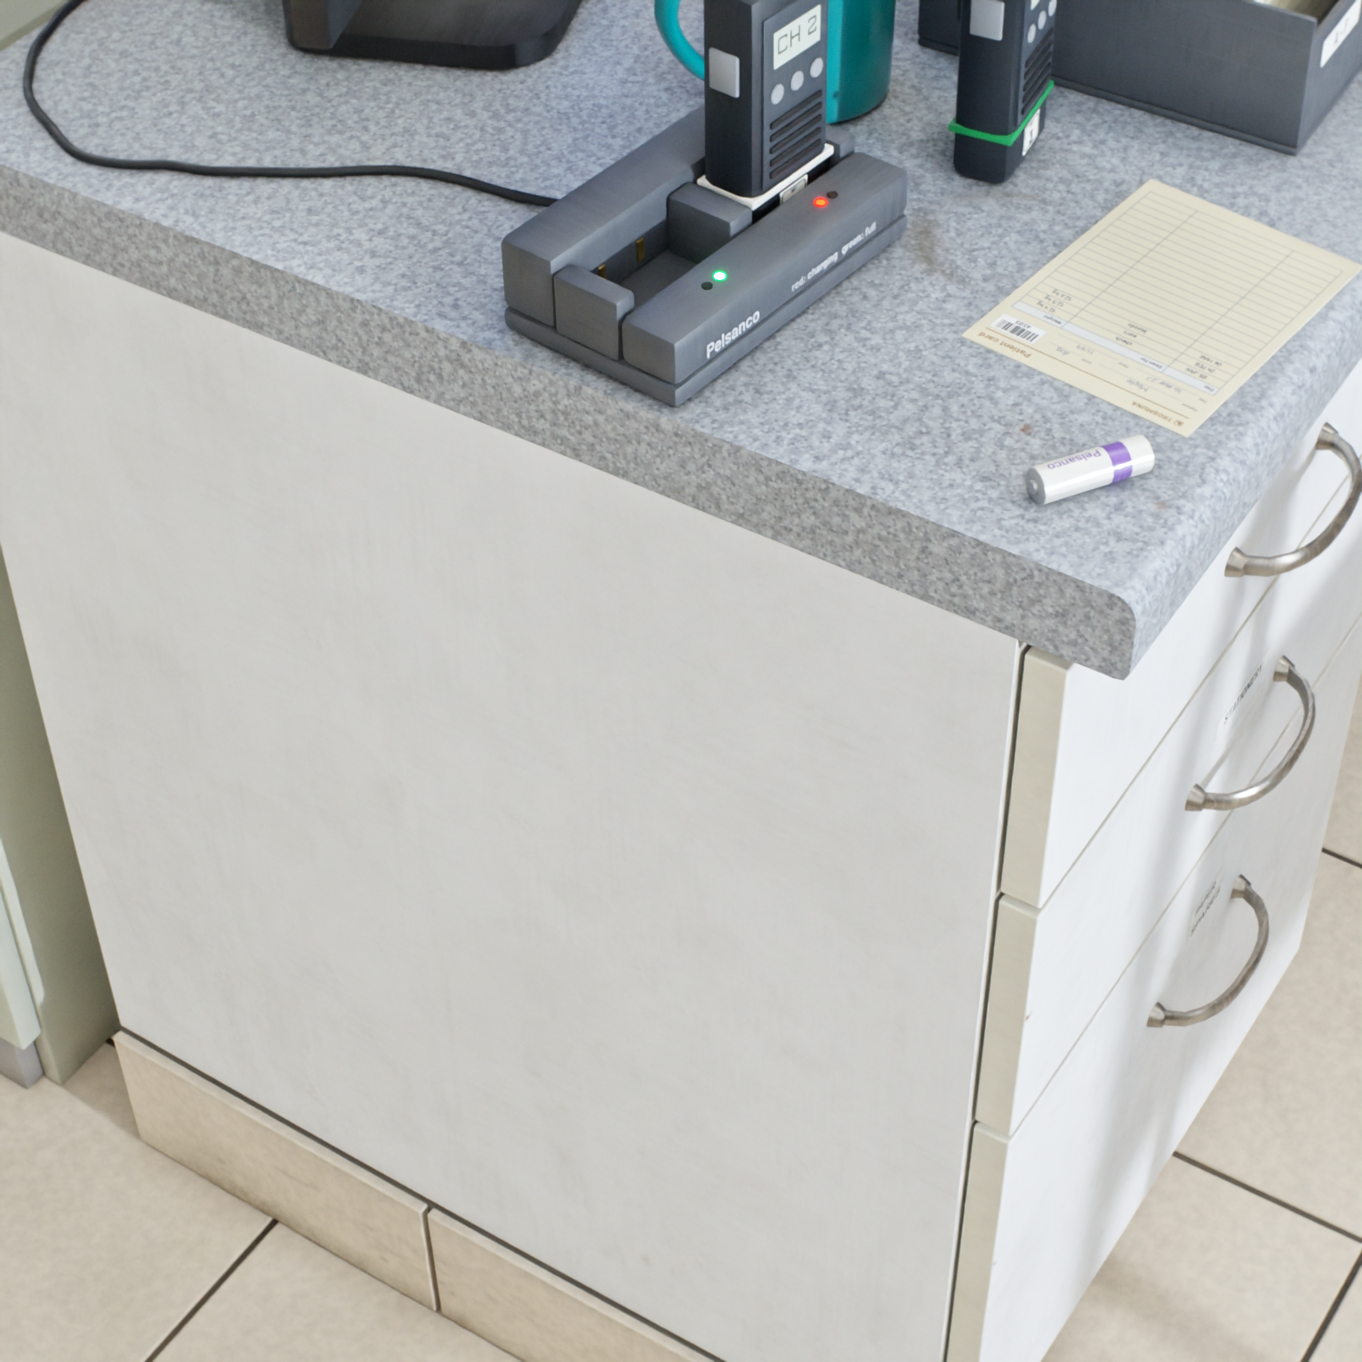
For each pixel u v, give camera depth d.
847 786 1.092
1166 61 1.155
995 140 1.115
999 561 0.965
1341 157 1.151
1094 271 1.086
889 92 1.192
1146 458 0.981
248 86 1.207
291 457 1.172
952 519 0.973
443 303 1.077
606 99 1.191
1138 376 1.034
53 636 1.390
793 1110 1.261
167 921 1.512
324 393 1.131
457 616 1.174
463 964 1.351
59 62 1.229
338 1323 1.604
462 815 1.268
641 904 1.228
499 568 1.136
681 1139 1.335
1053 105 1.183
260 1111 1.589
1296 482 1.187
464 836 1.278
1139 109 1.179
